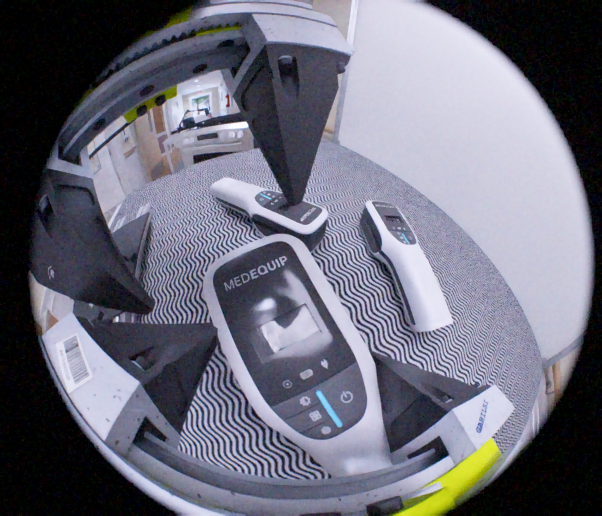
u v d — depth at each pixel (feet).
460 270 0.875
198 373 0.173
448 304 0.716
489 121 0.501
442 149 1.061
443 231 1.114
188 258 0.754
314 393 0.203
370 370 0.231
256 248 0.299
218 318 0.242
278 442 0.349
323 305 0.265
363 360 0.234
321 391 0.206
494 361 0.485
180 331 0.176
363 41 0.801
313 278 0.284
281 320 0.255
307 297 0.268
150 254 0.739
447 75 0.516
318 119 0.169
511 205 0.671
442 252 0.956
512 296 0.772
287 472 0.270
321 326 0.250
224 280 0.267
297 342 0.242
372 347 0.585
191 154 3.362
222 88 12.895
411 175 1.507
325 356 0.230
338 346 0.238
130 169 4.446
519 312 0.673
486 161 0.735
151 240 0.804
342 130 2.050
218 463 0.244
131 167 4.519
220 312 0.243
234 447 0.308
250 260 0.287
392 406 0.181
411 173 1.495
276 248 0.302
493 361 0.487
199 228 0.891
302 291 0.272
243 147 3.205
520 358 0.436
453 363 0.523
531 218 0.513
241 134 2.827
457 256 0.955
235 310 0.248
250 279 0.273
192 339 0.172
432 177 1.300
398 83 0.983
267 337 0.241
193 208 1.011
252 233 0.892
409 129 1.243
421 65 0.629
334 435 0.166
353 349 0.237
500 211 0.791
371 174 1.566
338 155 1.843
